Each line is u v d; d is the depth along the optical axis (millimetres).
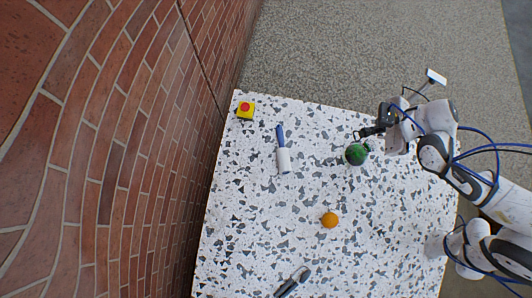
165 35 681
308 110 1172
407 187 1083
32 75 243
